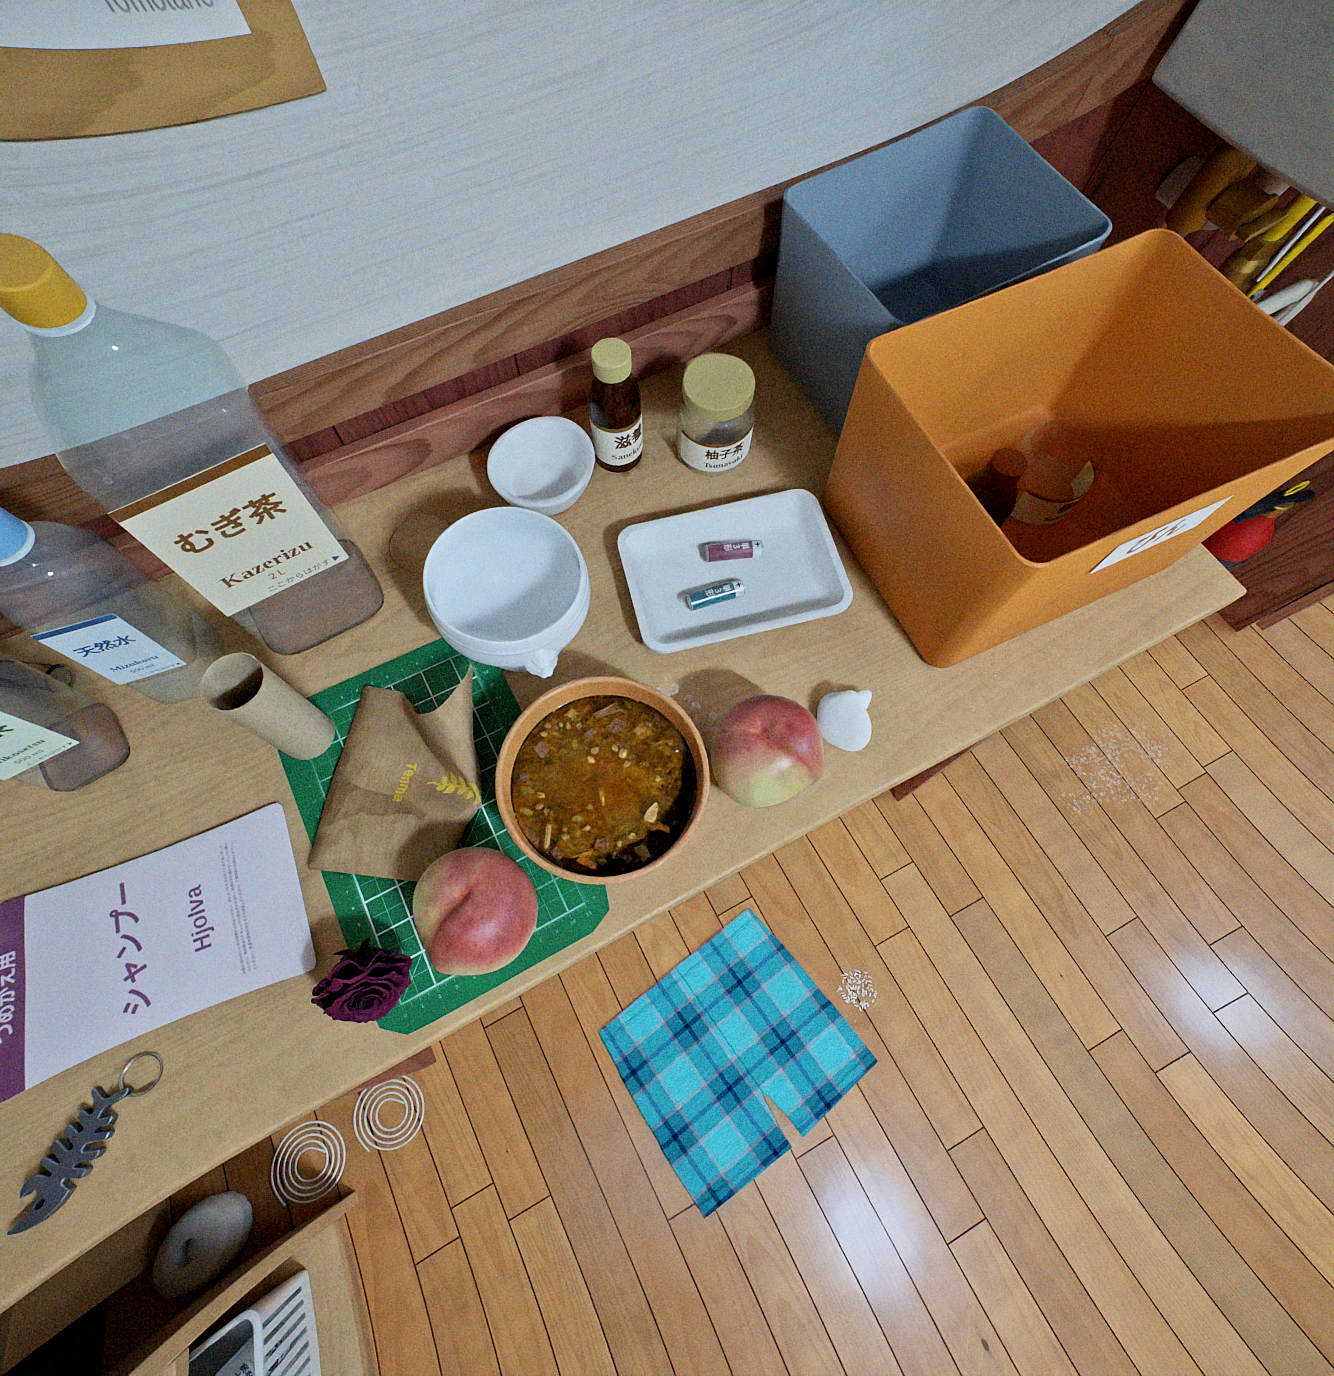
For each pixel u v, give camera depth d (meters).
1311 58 0.642
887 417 0.514
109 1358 1.162
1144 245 0.555
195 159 0.433
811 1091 1.255
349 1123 1.247
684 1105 1.248
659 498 0.671
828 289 0.598
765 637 0.619
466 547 0.579
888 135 0.646
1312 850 1.402
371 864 0.540
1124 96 0.750
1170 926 1.353
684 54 0.509
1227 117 0.680
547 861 0.496
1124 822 1.422
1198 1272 1.182
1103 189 0.848
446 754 0.545
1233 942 1.343
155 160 0.428
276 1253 0.969
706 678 0.605
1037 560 0.639
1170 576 0.637
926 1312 1.153
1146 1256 1.184
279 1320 1.001
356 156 0.465
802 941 1.346
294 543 0.507
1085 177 0.814
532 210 0.547
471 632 0.576
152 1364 0.781
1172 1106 1.251
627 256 0.600
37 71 0.391
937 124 0.623
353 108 0.445
